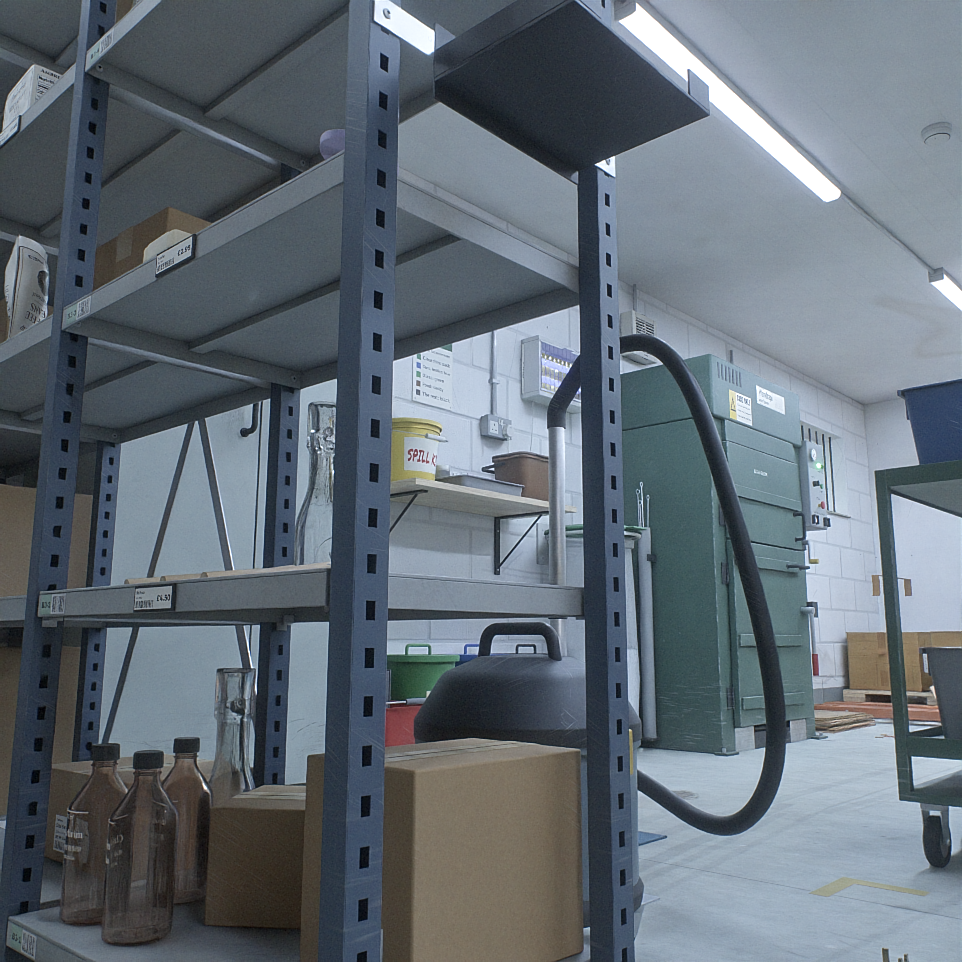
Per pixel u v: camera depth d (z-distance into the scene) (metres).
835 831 2.198
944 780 2.009
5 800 1.709
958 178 3.680
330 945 0.691
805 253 4.392
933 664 1.903
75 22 1.785
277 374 1.455
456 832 0.852
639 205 3.916
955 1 2.666
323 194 0.839
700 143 3.428
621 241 4.268
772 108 3.202
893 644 1.913
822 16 2.732
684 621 3.893
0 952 1.078
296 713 2.398
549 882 0.936
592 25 0.793
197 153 1.542
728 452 3.976
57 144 1.516
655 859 1.907
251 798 1.127
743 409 4.155
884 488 1.968
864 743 4.138
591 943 0.940
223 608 0.855
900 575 6.818
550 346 4.067
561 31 0.800
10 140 1.456
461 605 0.871
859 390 6.765
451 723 1.282
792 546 4.347
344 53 1.279
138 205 1.727
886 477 1.969
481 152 3.496
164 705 2.132
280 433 1.452
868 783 2.954
